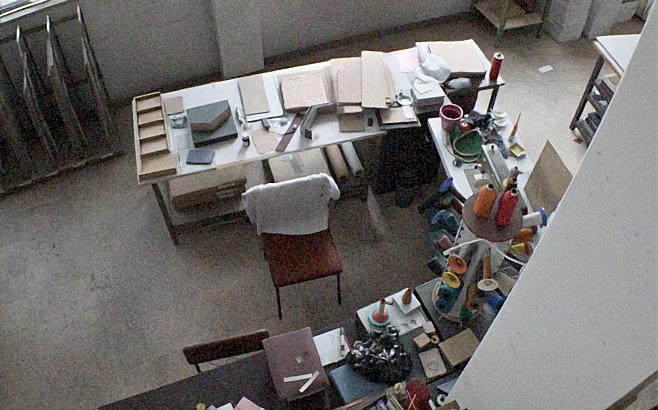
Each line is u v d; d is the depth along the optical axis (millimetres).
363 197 3962
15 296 3472
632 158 811
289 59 4977
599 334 1020
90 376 3169
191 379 2437
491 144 3014
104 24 3924
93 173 4142
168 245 3765
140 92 4561
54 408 3024
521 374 1380
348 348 2545
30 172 4025
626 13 5505
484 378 1609
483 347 1555
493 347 1493
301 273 3144
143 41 4198
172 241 3786
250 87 3584
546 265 1138
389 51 5076
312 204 3248
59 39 3834
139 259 3691
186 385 2418
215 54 4603
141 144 3284
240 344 2568
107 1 3790
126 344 3313
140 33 4130
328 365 2500
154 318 3431
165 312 3460
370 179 4063
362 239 3828
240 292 3564
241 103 3517
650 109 742
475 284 2140
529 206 3066
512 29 5379
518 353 1365
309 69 3727
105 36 4007
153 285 3574
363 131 3383
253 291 3571
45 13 3618
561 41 5262
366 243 3809
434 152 3857
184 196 3591
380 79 3524
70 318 3400
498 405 1567
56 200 3974
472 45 3818
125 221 3877
